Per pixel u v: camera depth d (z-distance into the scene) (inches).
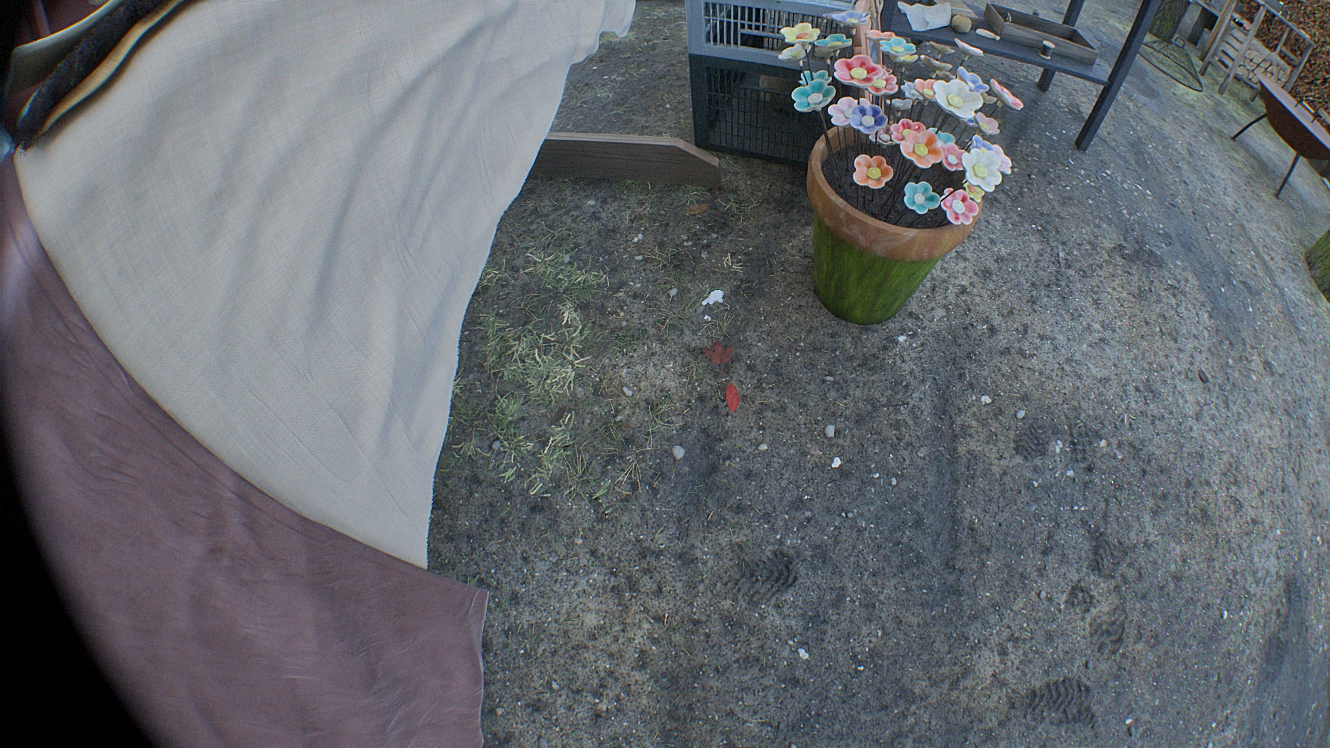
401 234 12.50
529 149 19.64
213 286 5.53
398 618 10.20
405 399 12.89
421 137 12.62
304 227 8.28
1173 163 57.30
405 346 12.72
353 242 10.37
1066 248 42.86
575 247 40.30
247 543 5.02
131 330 3.01
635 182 46.15
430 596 12.35
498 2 15.03
